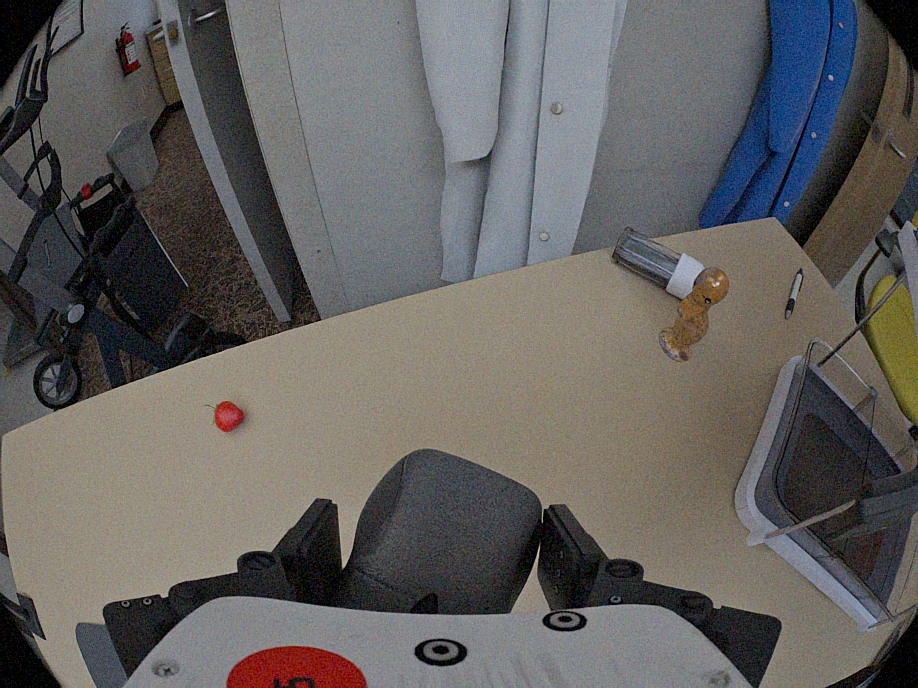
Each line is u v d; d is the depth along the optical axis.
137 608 0.058
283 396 0.345
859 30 0.307
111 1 0.951
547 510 0.130
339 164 0.459
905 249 0.163
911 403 0.596
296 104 0.370
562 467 0.320
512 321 0.395
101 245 0.607
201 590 0.073
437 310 0.399
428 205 0.565
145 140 1.665
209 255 1.459
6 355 1.051
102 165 1.437
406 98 0.415
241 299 1.338
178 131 2.155
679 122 0.550
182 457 0.305
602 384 0.361
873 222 0.883
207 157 0.731
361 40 0.336
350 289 0.651
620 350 0.381
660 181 0.664
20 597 0.145
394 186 0.517
